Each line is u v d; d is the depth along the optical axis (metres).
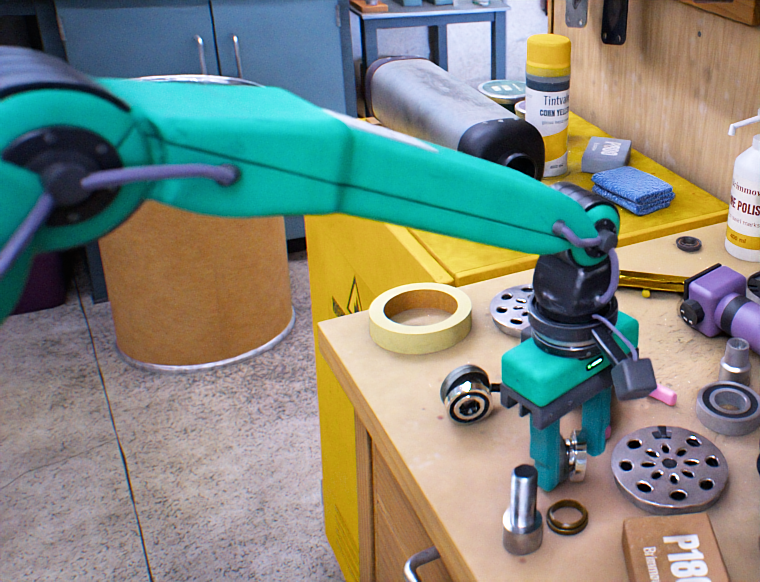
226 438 2.152
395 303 0.992
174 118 0.412
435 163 0.519
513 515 0.698
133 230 2.212
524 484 0.682
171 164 0.415
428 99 1.249
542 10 3.777
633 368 0.638
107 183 0.386
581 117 1.676
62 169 0.376
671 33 1.400
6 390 2.285
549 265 0.679
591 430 0.773
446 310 1.008
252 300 2.386
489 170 0.565
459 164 0.535
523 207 0.580
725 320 0.960
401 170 0.504
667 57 1.419
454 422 0.827
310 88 2.712
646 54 1.465
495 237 0.572
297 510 1.960
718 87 1.327
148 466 2.064
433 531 0.750
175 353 2.346
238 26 2.544
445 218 0.537
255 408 2.252
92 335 2.502
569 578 0.686
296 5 2.605
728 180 1.345
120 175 0.388
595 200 0.647
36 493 1.987
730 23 1.281
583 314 0.673
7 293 0.384
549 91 1.322
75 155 0.385
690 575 0.662
